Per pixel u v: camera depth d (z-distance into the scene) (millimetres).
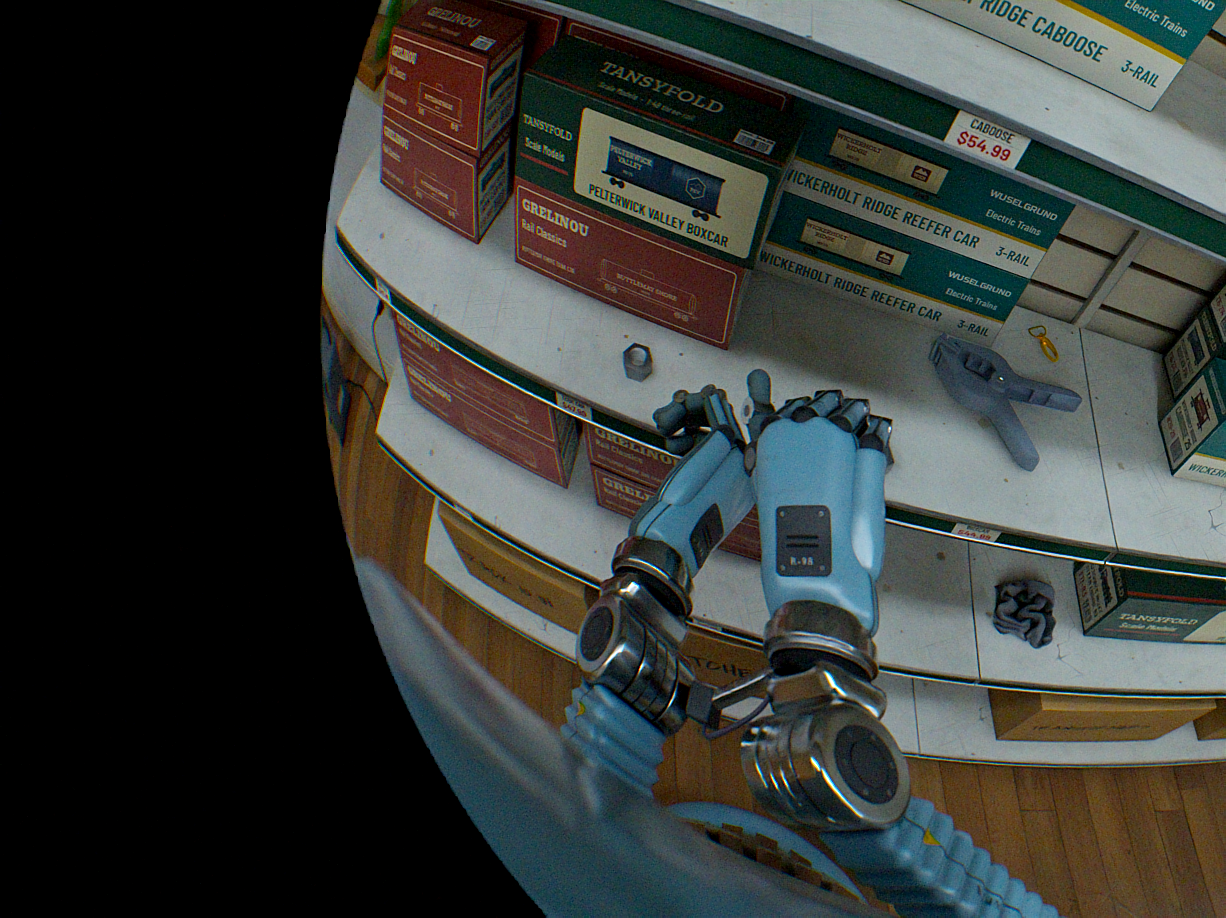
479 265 367
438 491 400
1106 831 1254
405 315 257
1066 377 868
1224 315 926
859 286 715
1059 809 1241
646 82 419
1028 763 1199
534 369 385
